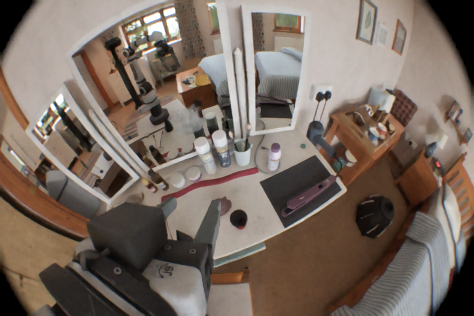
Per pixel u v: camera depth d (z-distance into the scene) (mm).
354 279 676
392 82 777
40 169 997
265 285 848
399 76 719
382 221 700
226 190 551
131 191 594
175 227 483
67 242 662
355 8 245
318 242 972
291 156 604
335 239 948
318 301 666
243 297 383
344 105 811
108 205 557
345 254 843
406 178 837
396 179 1073
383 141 612
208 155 507
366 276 616
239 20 311
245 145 575
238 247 424
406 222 695
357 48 446
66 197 910
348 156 1053
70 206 962
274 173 567
